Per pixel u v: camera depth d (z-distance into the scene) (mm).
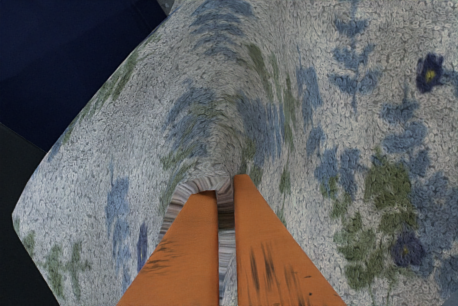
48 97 487
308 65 447
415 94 472
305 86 443
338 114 459
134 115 394
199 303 279
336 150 458
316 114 449
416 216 470
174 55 395
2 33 492
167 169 350
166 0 495
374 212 465
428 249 471
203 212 321
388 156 470
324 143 453
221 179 327
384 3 463
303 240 434
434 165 472
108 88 425
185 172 336
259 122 371
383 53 467
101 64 489
